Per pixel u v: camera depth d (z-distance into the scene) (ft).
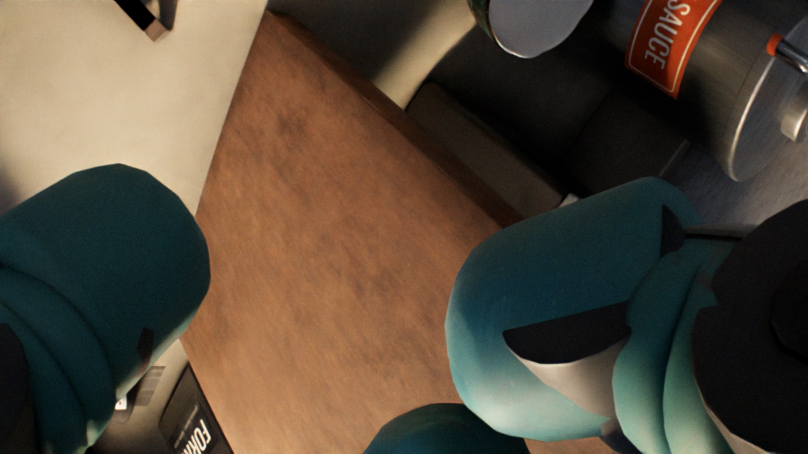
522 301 0.191
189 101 1.108
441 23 1.342
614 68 1.403
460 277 0.221
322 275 0.917
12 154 0.937
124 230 0.209
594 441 0.572
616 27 1.325
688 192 1.747
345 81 0.884
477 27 1.411
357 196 0.856
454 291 0.221
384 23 1.256
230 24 1.056
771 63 1.032
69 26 0.870
